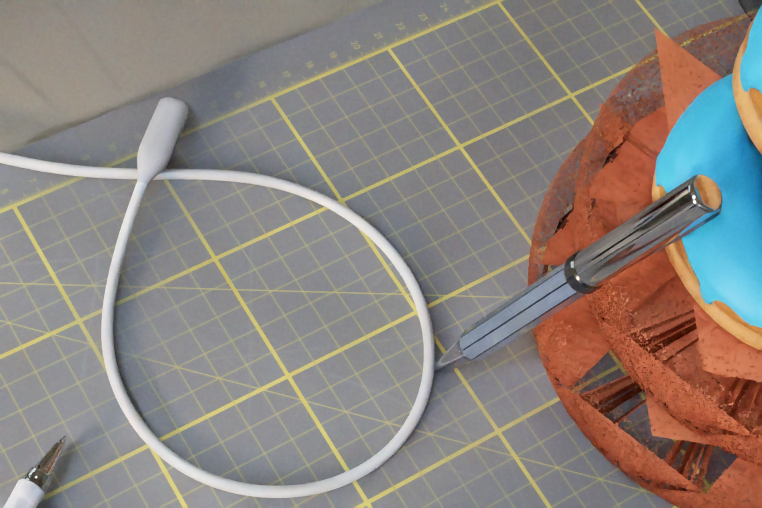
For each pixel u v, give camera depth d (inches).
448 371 20.36
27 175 21.16
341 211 21.28
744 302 16.62
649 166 18.70
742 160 17.26
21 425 19.30
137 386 19.75
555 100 22.85
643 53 23.50
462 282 21.08
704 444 20.12
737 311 16.69
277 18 23.22
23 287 20.28
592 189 20.18
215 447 19.44
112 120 21.78
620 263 17.22
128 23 22.85
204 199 21.29
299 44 22.84
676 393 18.59
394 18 23.30
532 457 19.87
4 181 21.07
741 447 18.32
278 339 20.32
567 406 19.69
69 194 21.08
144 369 19.88
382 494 19.38
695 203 16.15
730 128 17.36
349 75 22.66
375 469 19.54
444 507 19.38
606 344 20.66
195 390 19.81
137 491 19.03
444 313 20.80
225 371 20.00
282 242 21.08
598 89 23.05
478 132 22.39
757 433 18.72
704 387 18.96
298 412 19.82
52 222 20.83
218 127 21.92
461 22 23.41
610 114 20.15
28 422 19.33
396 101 22.51
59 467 19.08
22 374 19.65
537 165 22.22
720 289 16.73
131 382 19.77
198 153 21.66
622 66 23.32
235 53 22.80
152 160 20.92
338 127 22.16
